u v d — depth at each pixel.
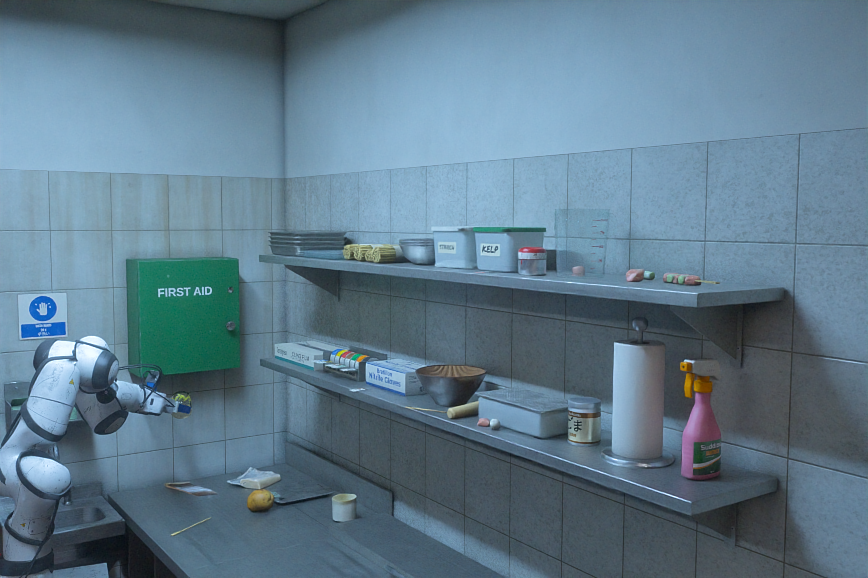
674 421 1.820
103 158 2.961
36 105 2.830
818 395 1.549
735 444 1.698
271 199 3.323
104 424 2.615
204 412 3.227
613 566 1.984
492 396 2.026
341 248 2.872
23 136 2.815
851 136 1.479
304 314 3.250
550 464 1.768
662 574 1.864
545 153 2.116
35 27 2.813
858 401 1.488
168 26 3.057
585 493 2.049
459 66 2.389
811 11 1.530
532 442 1.868
